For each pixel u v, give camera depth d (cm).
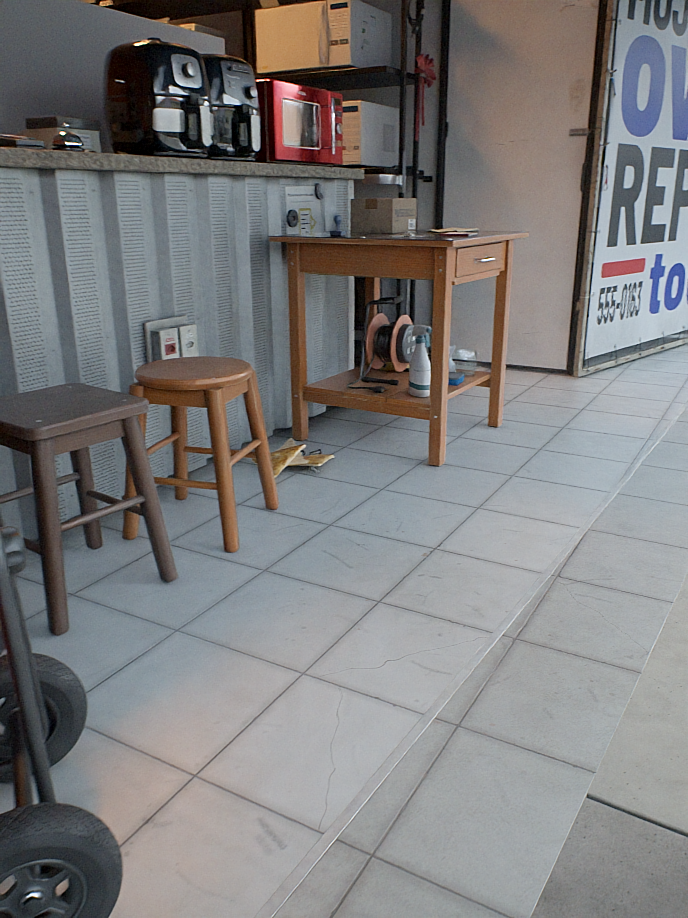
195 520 219.9
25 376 192.1
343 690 143.5
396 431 302.7
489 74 374.0
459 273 251.2
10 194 180.6
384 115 383.5
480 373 302.6
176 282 233.8
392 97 404.9
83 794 118.8
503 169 383.6
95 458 221.5
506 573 187.8
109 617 169.1
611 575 186.4
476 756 126.3
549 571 188.5
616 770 123.1
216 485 196.0
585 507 227.5
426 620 167.1
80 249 200.7
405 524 216.4
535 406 337.7
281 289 283.3
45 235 194.9
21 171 182.1
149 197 223.6
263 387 282.3
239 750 128.1
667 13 369.6
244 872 104.8
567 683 145.1
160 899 100.9
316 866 105.7
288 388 297.0
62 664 121.1
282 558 196.3
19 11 251.3
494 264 276.1
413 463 266.1
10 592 88.6
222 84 246.8
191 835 111.0
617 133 360.8
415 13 386.9
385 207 275.5
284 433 300.9
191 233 241.4
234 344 263.4
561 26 352.6
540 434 297.8
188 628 164.5
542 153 372.3
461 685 144.8
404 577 186.1
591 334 388.5
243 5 419.4
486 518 220.1
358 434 299.1
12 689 116.0
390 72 357.0
